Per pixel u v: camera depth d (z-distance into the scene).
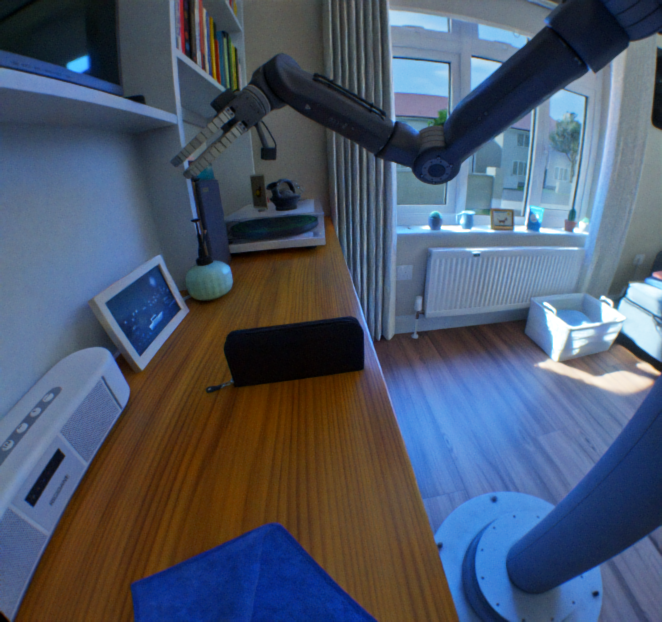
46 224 0.246
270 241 0.773
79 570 0.117
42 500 0.132
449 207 1.587
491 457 0.925
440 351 1.547
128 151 0.406
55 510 0.140
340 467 0.224
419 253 1.516
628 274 1.763
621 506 0.249
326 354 0.314
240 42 0.824
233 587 0.125
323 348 0.310
